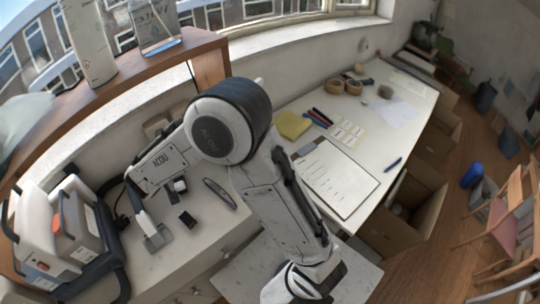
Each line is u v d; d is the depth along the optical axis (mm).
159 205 537
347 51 1159
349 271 547
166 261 433
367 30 1172
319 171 731
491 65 2190
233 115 143
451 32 2614
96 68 226
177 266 427
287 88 983
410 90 1140
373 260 1130
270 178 179
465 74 2498
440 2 2384
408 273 1061
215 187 581
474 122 2165
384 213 938
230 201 553
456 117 1446
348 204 643
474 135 1967
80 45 182
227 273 552
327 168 739
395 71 1298
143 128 562
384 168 739
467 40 2400
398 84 1177
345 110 966
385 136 853
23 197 207
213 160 172
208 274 604
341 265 285
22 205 194
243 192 198
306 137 846
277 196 189
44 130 191
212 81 467
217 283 529
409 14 1567
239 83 165
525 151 1768
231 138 149
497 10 1369
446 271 1000
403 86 1166
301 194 207
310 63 985
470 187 1453
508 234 670
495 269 836
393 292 993
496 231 718
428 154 1487
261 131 167
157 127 568
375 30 1250
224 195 565
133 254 432
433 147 1414
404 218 1261
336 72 1219
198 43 322
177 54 295
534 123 1641
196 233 489
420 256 1125
